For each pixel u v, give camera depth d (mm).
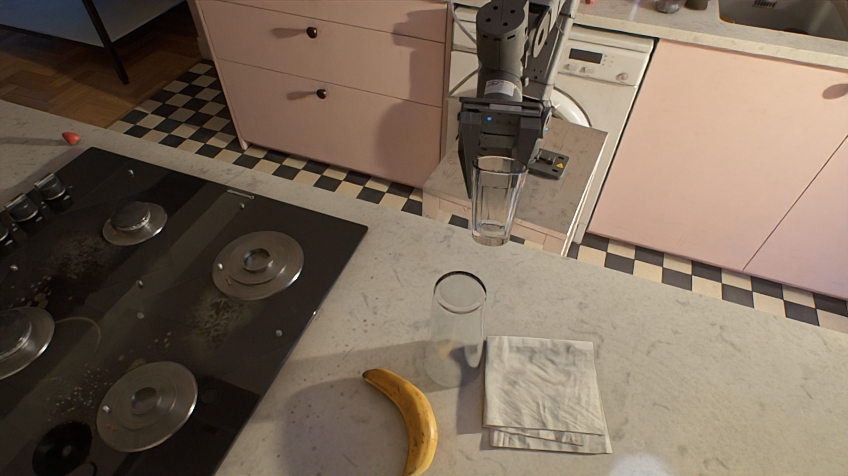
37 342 658
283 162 2351
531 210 949
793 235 1683
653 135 1613
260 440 587
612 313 717
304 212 837
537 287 747
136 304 706
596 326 702
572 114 1573
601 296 737
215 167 926
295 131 2196
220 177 907
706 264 1960
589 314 715
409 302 725
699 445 591
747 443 593
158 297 714
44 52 3036
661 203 1781
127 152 952
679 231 1837
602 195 1848
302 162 2354
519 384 635
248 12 1844
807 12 1627
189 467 558
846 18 1451
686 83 1464
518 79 662
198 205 845
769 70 1362
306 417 606
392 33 1696
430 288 743
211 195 862
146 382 617
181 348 659
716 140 1550
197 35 3219
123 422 583
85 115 2589
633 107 1592
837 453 587
